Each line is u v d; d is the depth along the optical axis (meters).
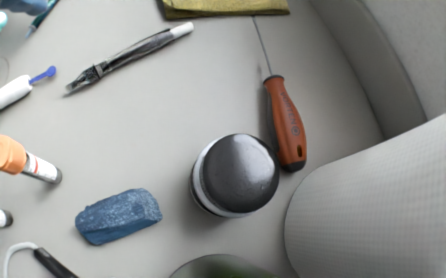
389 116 0.213
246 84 0.204
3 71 0.155
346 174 0.130
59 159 0.152
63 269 0.109
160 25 0.205
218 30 0.216
